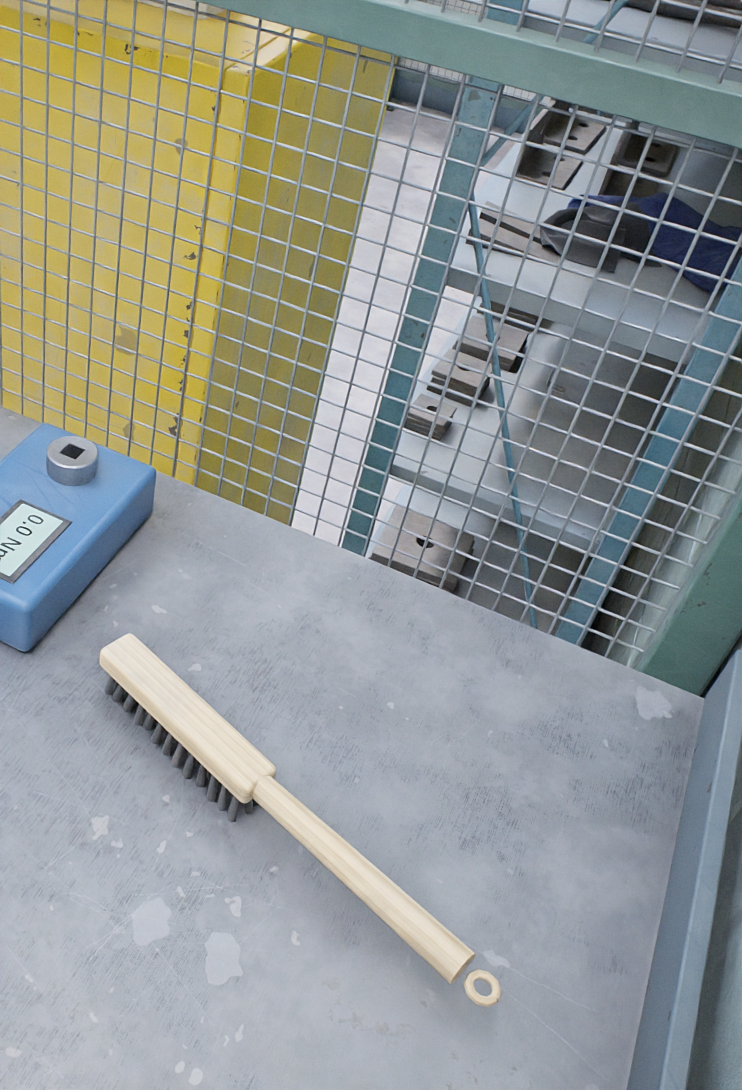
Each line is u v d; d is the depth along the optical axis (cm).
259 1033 53.0
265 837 61.1
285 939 56.7
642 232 144.1
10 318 109.0
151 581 75.3
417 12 69.0
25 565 68.7
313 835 57.1
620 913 59.8
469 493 154.1
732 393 74.6
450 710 69.4
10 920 56.0
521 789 65.4
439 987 55.6
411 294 136.5
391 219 78.7
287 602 75.1
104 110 90.3
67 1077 50.6
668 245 143.3
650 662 87.5
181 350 101.0
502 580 191.4
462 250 139.4
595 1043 54.3
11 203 100.5
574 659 73.8
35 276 104.2
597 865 62.0
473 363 172.2
